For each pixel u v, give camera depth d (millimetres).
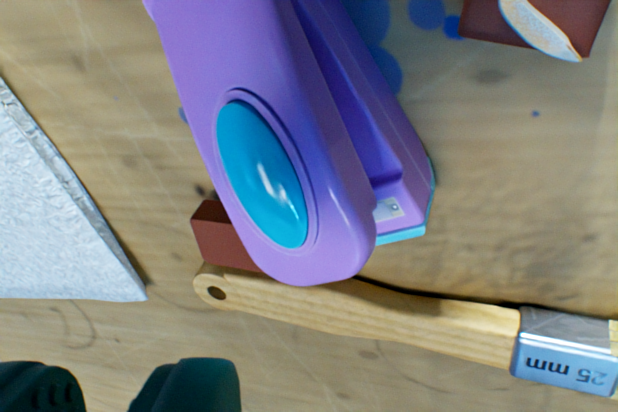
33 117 222
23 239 260
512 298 202
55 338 353
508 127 159
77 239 245
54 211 237
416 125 168
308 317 227
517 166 166
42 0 183
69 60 196
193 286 264
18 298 333
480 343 202
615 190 161
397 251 205
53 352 368
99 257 251
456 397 253
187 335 296
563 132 155
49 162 229
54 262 264
